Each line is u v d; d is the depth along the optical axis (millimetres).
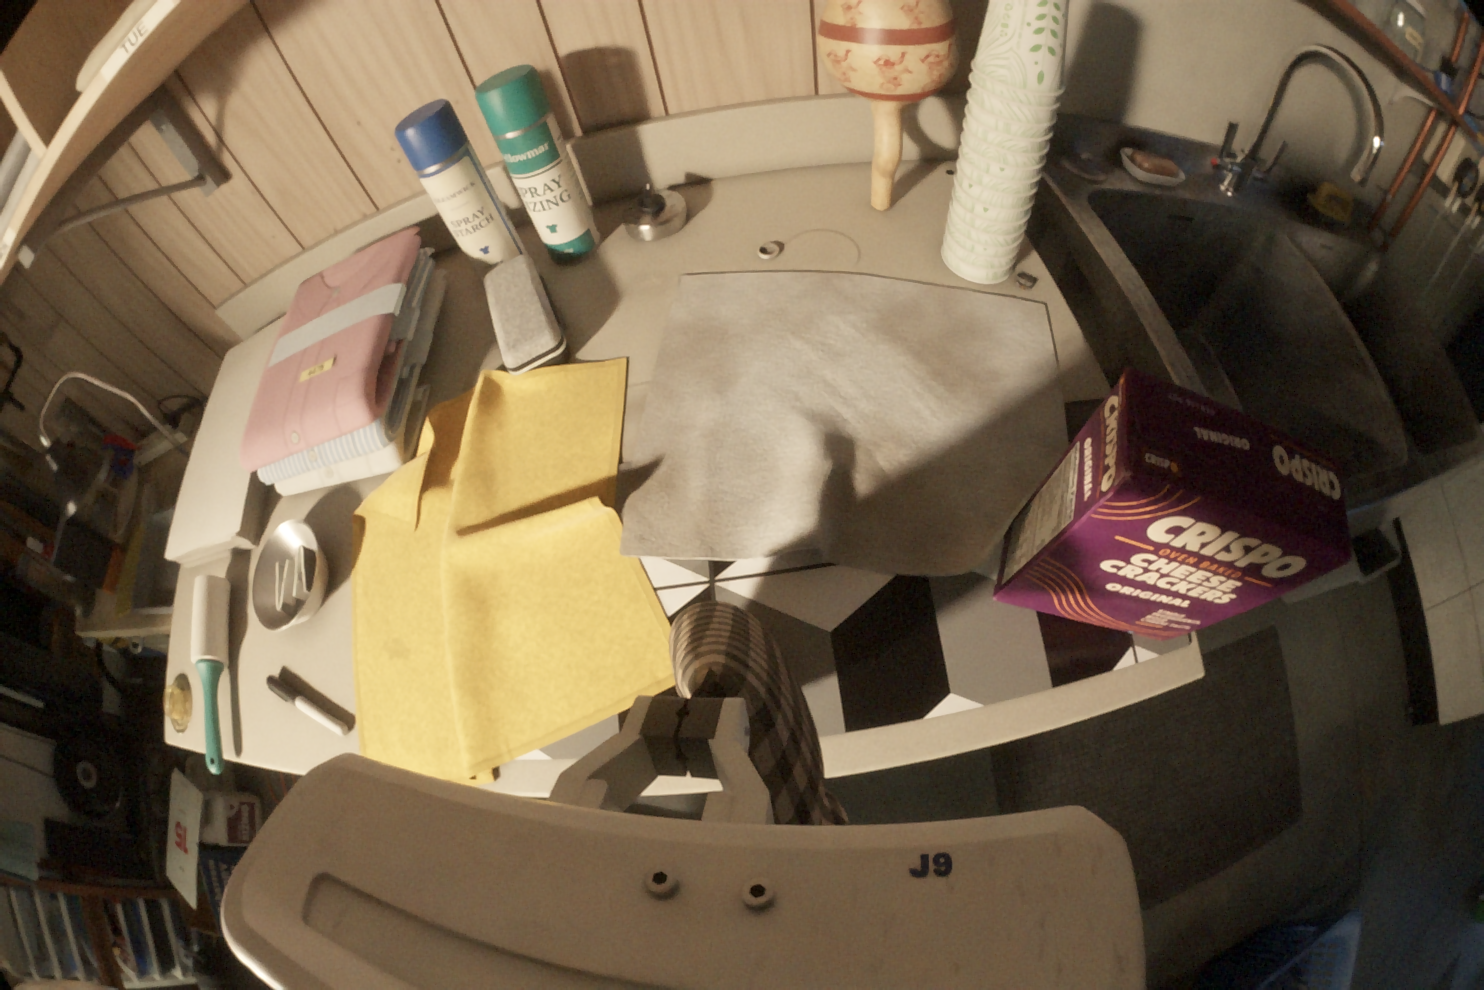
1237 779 956
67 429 589
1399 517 972
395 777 112
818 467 426
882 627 395
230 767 1203
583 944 76
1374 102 188
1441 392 424
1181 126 513
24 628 1091
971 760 1115
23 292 268
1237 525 191
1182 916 845
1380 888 608
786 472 443
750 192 605
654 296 547
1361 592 1055
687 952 75
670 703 147
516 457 487
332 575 464
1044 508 314
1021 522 365
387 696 407
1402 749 795
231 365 574
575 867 92
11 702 468
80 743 647
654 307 541
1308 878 760
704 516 437
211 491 479
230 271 544
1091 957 59
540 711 393
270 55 295
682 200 576
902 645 388
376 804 103
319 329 461
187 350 635
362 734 394
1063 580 312
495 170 547
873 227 560
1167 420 204
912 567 403
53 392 307
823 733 370
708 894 86
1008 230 448
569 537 446
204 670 395
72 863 444
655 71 488
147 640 779
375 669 417
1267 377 647
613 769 130
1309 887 744
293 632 444
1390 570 1023
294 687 420
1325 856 768
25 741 450
